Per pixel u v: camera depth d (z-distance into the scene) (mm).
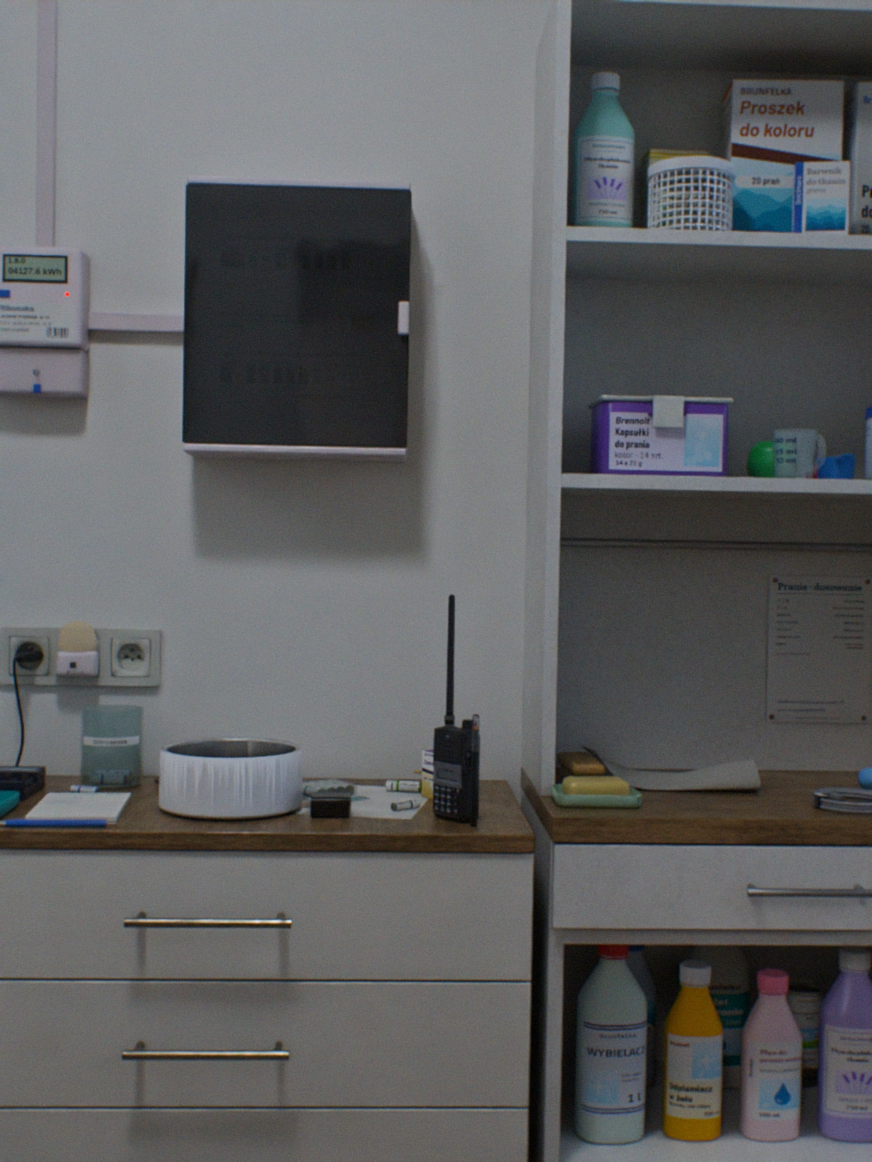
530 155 1863
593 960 1892
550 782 1658
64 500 1848
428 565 1873
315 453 1757
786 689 1890
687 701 1887
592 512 1874
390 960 1524
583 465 1871
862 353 1884
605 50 1795
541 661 1670
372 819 1592
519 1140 1537
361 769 1877
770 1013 1641
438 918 1525
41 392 1798
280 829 1525
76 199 1837
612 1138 1618
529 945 1531
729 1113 1720
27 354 1795
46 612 1851
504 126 1861
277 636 1867
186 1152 1520
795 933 1565
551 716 1655
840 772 1886
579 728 1881
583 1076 1627
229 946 1515
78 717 1857
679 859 1537
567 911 1533
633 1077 1621
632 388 1871
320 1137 1526
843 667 1893
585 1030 1624
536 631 1730
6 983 1505
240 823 1554
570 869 1531
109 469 1850
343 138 1851
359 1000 1524
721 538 1883
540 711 1672
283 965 1519
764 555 1886
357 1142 1528
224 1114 1520
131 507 1852
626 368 1870
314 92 1848
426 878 1523
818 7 1645
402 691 1877
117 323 1829
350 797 1630
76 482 1848
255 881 1514
